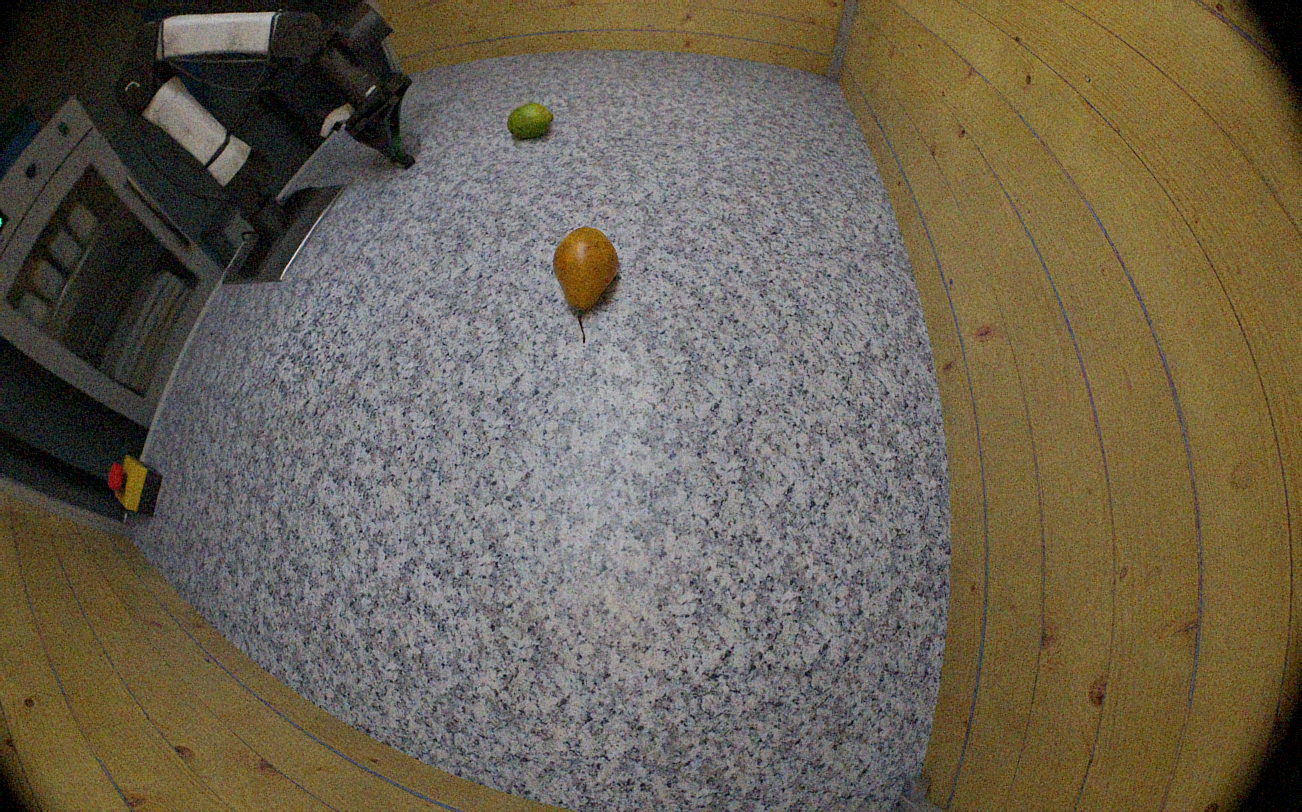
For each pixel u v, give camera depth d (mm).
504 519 325
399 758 226
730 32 632
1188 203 60
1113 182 117
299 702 235
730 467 337
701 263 427
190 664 176
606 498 330
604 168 505
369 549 313
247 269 461
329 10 1095
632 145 528
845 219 458
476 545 316
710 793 225
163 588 258
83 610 103
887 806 197
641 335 392
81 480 574
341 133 654
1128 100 79
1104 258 140
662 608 293
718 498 327
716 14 599
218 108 937
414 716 252
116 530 271
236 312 449
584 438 352
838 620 279
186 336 845
